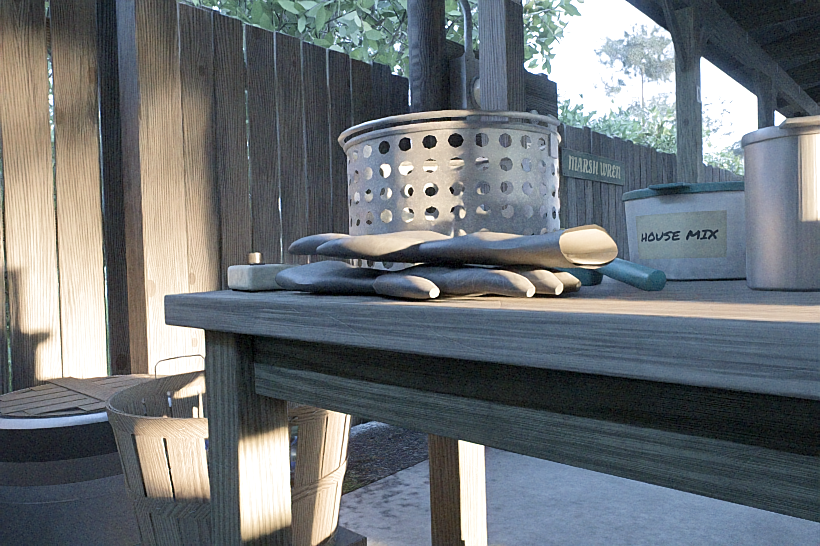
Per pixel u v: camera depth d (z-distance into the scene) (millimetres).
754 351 302
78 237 1895
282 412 727
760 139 476
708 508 1864
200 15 2219
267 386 680
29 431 1235
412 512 1905
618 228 4995
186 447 923
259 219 2394
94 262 1930
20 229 1777
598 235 493
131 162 1870
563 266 457
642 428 394
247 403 691
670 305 388
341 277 578
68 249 1874
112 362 1967
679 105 4299
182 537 958
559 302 437
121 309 1991
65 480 1246
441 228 720
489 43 2468
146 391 1203
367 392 569
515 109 2456
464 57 2930
